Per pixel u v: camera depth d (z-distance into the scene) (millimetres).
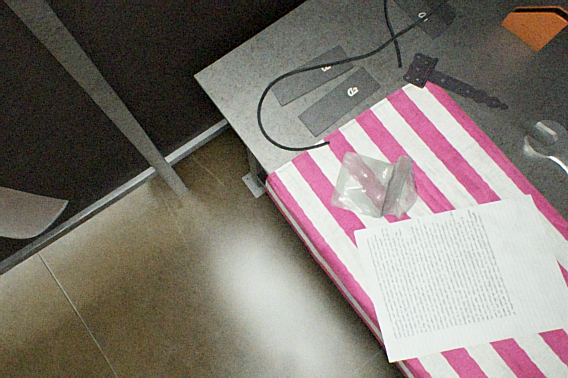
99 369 1589
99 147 1118
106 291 1643
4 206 1040
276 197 872
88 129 1027
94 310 1629
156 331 1615
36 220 1172
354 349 1608
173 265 1664
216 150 1760
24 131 908
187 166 1745
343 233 826
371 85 885
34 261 1664
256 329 1618
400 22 920
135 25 846
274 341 1610
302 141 866
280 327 1621
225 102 882
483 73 898
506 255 821
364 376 1590
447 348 787
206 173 1740
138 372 1587
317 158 858
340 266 813
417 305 801
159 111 1146
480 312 800
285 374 1588
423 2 924
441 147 864
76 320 1622
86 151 1099
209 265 1665
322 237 821
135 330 1615
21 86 806
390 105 882
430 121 875
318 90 889
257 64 899
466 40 912
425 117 877
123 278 1653
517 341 791
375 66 900
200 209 1710
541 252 823
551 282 813
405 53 906
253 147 863
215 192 1724
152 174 1397
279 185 844
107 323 1620
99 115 1008
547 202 843
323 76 888
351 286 810
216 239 1686
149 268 1661
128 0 788
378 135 869
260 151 861
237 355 1600
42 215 1181
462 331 793
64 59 784
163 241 1683
